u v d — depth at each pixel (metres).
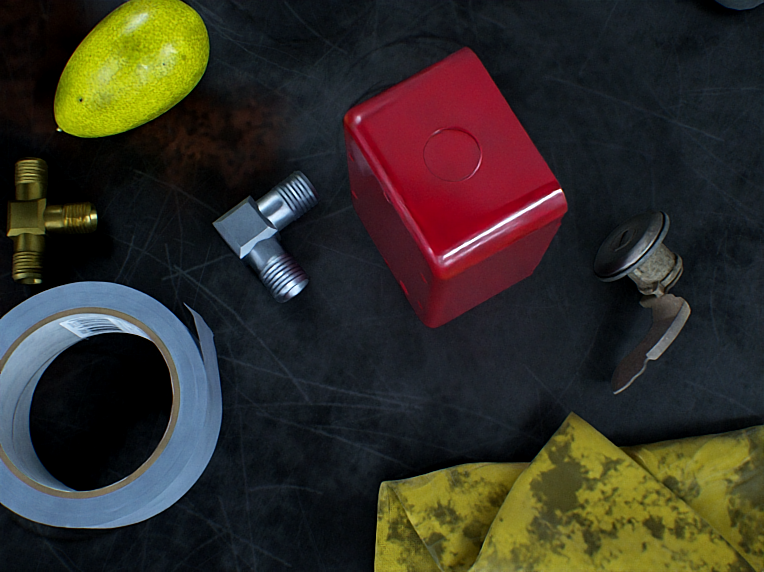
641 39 0.548
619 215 0.525
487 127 0.407
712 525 0.485
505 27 0.550
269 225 0.502
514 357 0.508
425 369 0.507
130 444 0.500
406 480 0.483
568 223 0.524
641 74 0.543
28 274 0.503
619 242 0.498
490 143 0.405
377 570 0.483
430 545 0.477
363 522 0.490
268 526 0.490
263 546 0.488
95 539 0.489
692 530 0.475
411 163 0.404
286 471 0.496
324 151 0.535
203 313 0.515
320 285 0.518
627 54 0.546
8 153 0.536
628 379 0.484
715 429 0.499
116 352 0.510
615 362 0.507
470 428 0.500
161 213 0.527
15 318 0.468
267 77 0.545
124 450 0.499
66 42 0.551
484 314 0.513
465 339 0.510
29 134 0.538
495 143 0.405
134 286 0.518
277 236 0.511
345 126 0.415
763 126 0.535
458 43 0.548
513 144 0.405
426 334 0.511
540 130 0.536
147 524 0.491
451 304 0.460
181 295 0.517
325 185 0.530
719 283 0.516
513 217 0.400
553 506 0.480
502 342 0.510
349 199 0.528
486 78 0.412
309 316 0.514
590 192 0.528
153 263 0.521
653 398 0.503
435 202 0.400
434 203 0.400
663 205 0.526
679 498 0.476
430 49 0.548
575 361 0.507
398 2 0.554
